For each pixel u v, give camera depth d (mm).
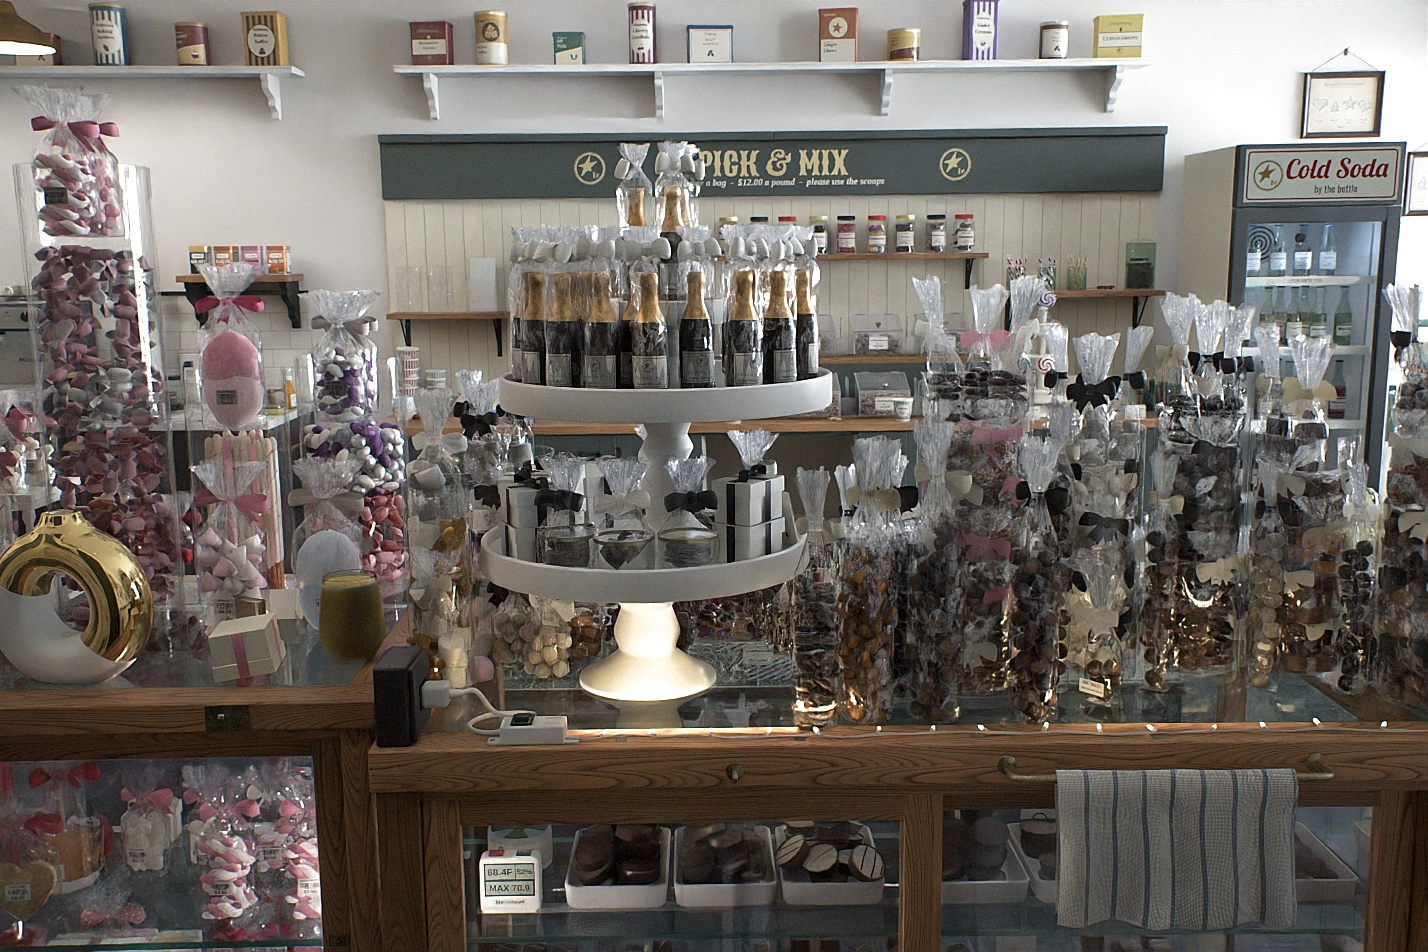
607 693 1659
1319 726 1522
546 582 1529
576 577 1511
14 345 5374
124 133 5534
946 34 5497
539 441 5203
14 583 1611
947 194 5575
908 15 5483
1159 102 5550
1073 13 5488
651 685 1660
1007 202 5582
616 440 5205
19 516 5168
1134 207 5591
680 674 1684
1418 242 5656
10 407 5208
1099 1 5481
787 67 5344
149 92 5508
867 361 5480
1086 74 5529
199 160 5554
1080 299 5653
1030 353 5689
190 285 5469
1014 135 5478
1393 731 1515
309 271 5634
